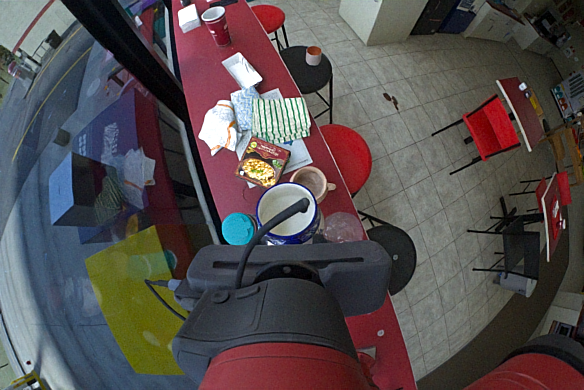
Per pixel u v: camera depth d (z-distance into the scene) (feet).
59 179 1.112
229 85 2.210
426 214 4.940
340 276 0.490
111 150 1.842
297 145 2.084
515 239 3.334
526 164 5.149
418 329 4.446
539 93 5.941
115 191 1.704
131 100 1.936
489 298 4.447
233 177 2.044
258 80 2.160
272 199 1.072
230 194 2.019
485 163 5.149
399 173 5.112
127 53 1.387
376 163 5.155
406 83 5.547
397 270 2.695
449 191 5.025
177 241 2.005
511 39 6.729
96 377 3.763
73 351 3.902
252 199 2.010
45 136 5.649
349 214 1.980
